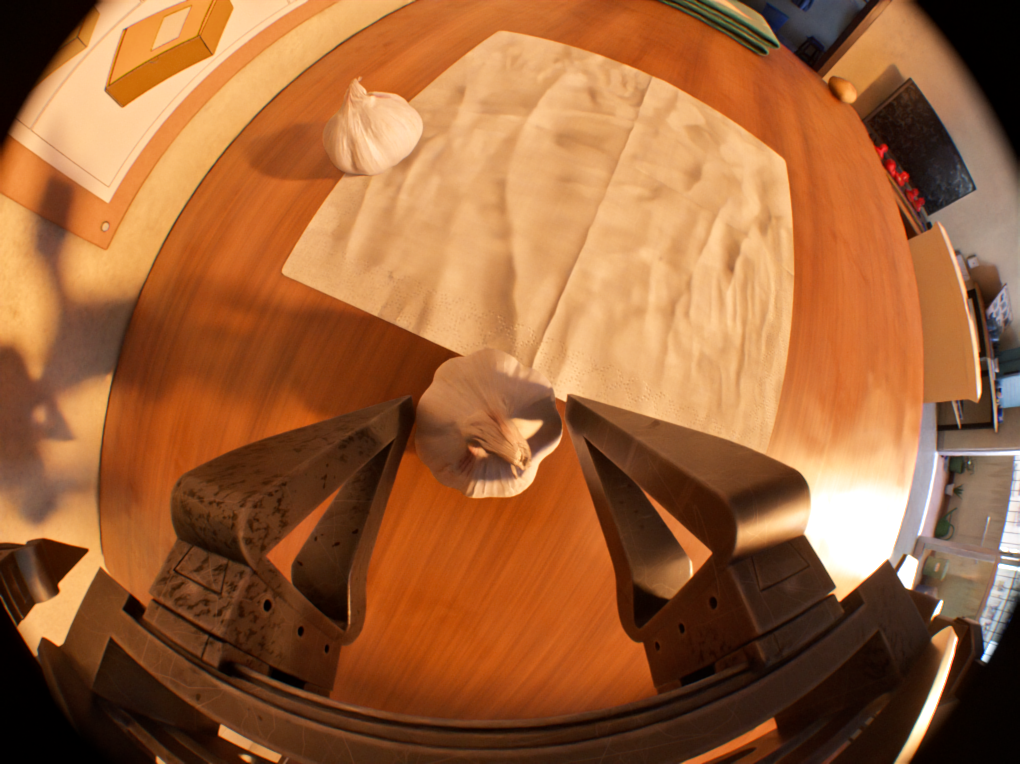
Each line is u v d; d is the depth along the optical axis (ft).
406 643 0.385
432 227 0.456
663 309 0.457
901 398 0.483
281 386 0.423
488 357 0.328
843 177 0.572
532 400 0.311
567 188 0.473
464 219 0.459
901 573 0.386
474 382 0.307
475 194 0.466
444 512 0.415
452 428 0.295
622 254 0.462
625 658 0.394
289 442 0.180
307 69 0.549
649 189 0.481
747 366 0.454
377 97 0.337
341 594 0.186
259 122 0.485
